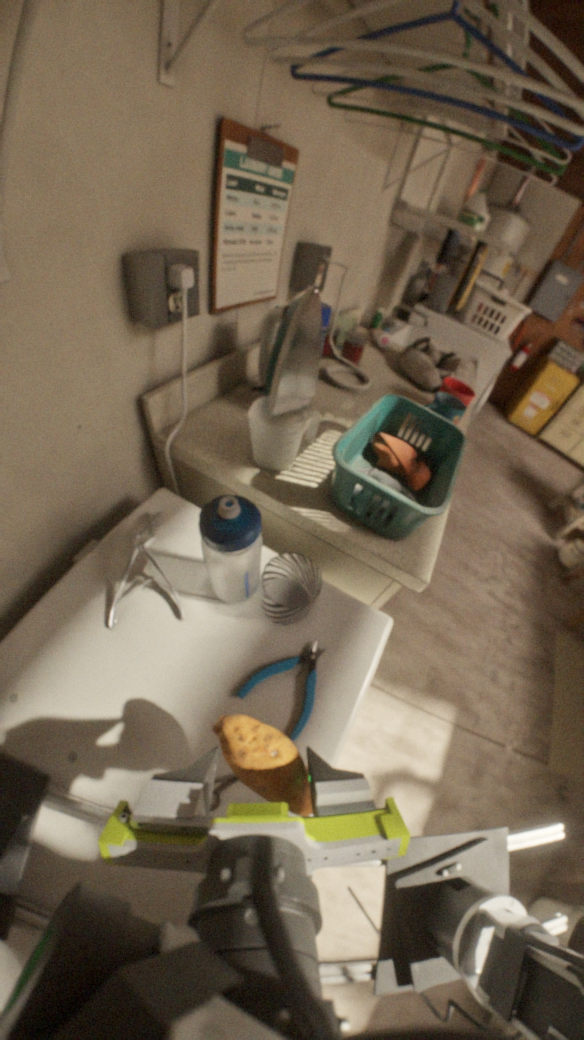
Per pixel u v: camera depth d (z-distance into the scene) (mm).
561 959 102
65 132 135
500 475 2451
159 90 162
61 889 170
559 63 545
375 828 146
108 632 347
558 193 1698
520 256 2258
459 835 283
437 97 188
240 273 472
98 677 313
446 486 467
